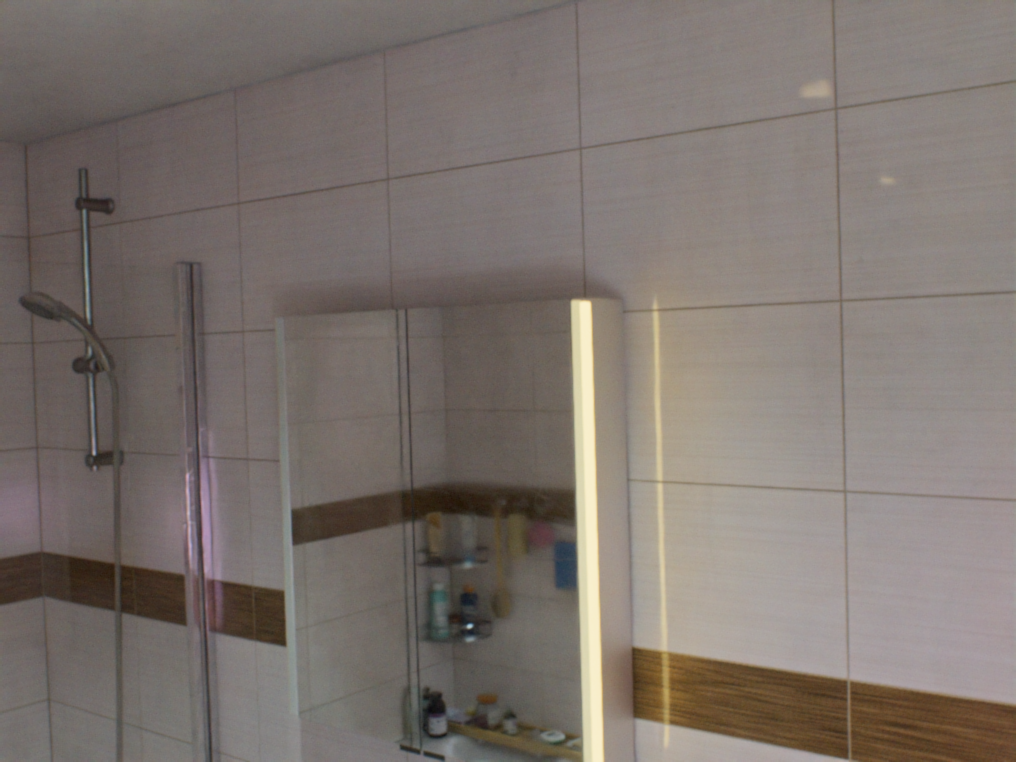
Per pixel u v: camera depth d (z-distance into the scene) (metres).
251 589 2.208
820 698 1.501
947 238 1.378
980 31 1.344
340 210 2.016
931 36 1.379
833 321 1.471
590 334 1.593
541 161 1.744
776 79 1.505
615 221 1.668
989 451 1.358
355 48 1.921
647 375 1.644
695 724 1.618
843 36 1.446
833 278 1.468
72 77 2.048
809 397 1.495
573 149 1.709
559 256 1.731
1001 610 1.356
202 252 2.259
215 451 2.258
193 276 2.248
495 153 1.799
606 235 1.678
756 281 1.535
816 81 1.471
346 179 2.004
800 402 1.503
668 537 1.634
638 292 1.648
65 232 2.560
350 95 1.990
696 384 1.596
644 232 1.638
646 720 1.670
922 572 1.413
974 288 1.361
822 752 1.502
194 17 1.714
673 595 1.632
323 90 2.031
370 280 1.977
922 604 1.414
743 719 1.572
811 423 1.494
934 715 1.410
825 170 1.469
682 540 1.620
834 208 1.464
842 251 1.460
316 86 2.041
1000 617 1.357
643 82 1.629
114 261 2.446
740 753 1.577
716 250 1.569
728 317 1.562
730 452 1.568
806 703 1.514
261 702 2.204
